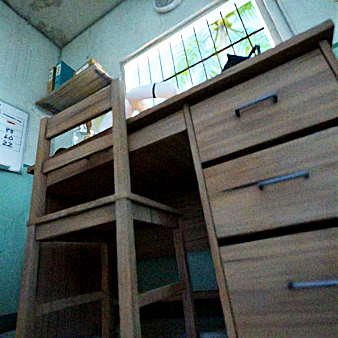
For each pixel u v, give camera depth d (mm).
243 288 512
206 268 1145
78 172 919
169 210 842
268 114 602
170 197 1321
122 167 659
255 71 662
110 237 1047
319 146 521
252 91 645
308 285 428
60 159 814
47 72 2404
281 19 1355
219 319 997
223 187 604
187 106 744
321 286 420
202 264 1161
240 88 666
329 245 459
